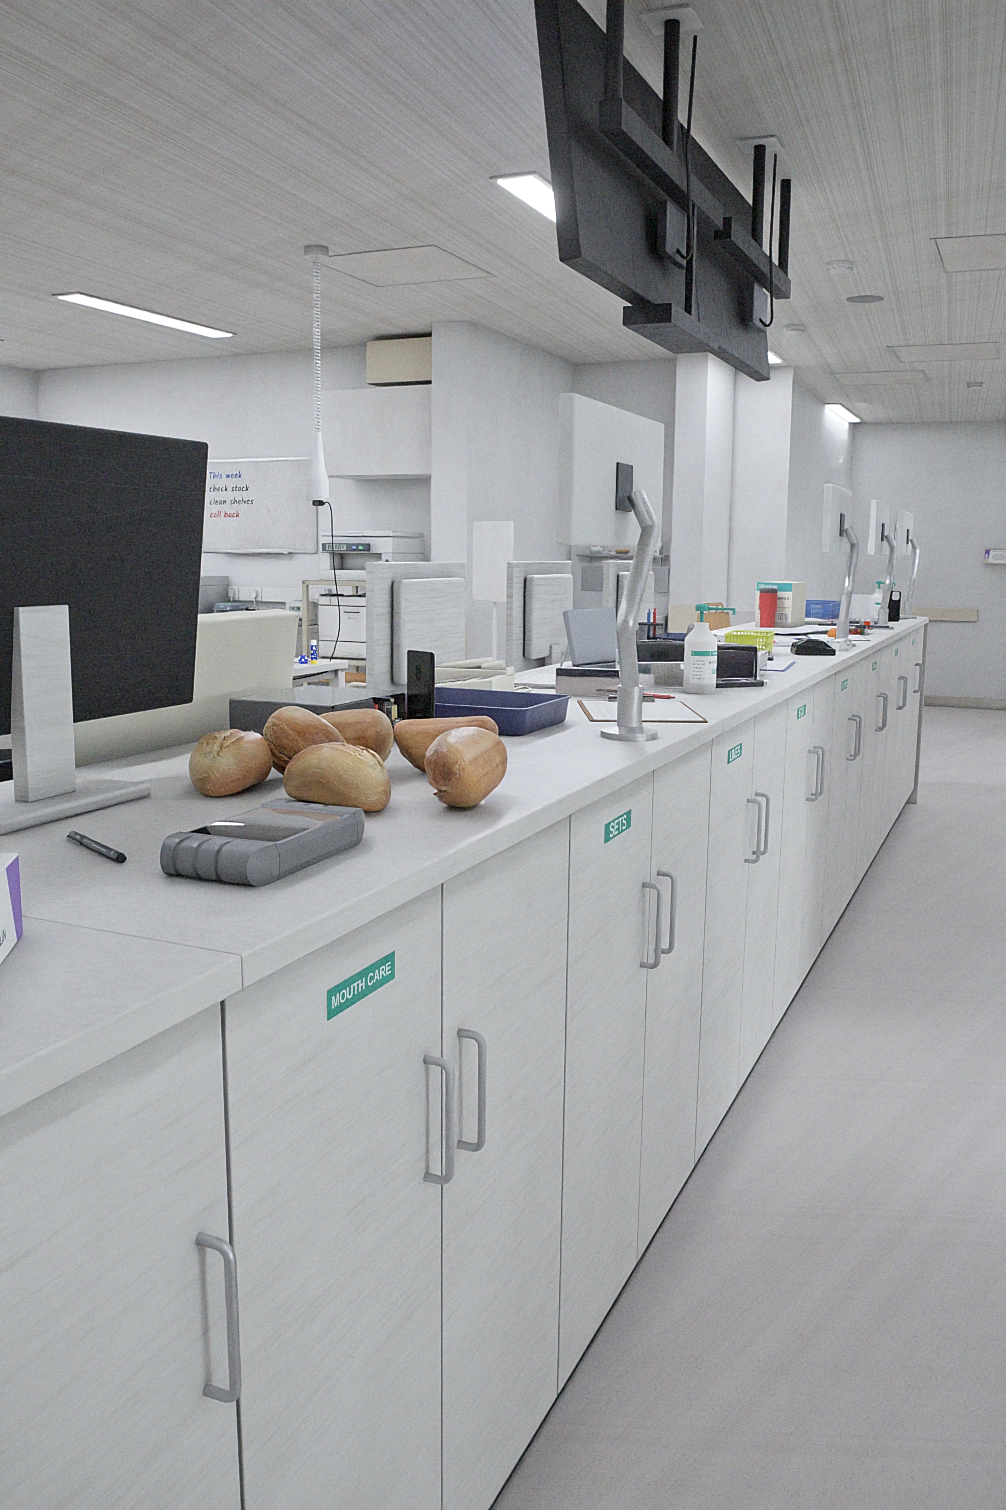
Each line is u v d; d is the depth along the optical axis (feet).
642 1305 7.301
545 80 7.936
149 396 26.380
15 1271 2.583
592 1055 6.119
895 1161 9.083
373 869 4.039
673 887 6.912
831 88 10.340
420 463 22.647
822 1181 8.789
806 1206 8.444
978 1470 5.917
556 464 25.615
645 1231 7.331
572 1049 5.830
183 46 9.600
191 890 3.760
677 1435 6.186
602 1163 6.417
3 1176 2.535
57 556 4.782
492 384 22.441
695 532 24.949
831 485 13.352
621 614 6.488
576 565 26.781
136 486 5.124
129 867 4.020
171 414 26.211
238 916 3.500
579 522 6.235
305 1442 3.771
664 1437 6.171
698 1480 5.870
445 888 4.412
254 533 25.733
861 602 20.923
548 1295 5.789
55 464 4.682
